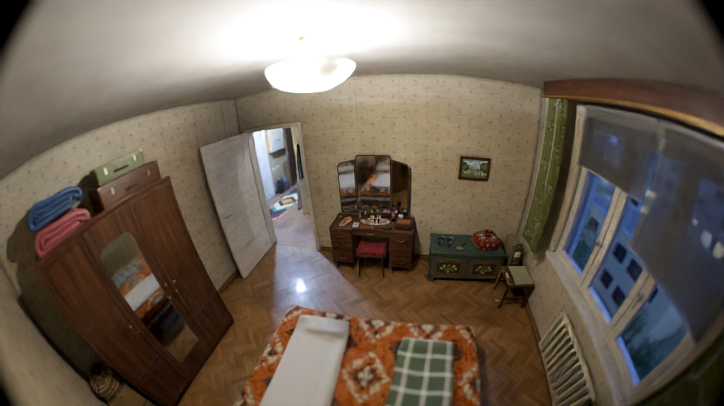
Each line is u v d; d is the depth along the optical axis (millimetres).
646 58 250
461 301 2651
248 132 3073
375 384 1395
